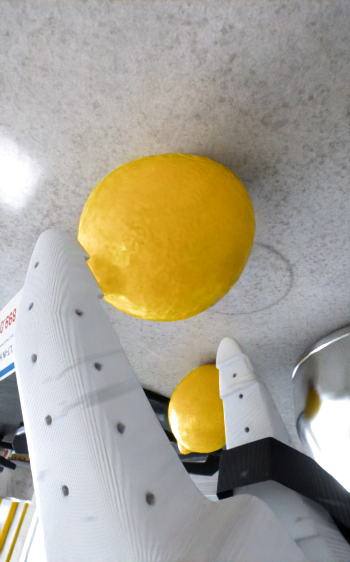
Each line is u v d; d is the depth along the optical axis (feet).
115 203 0.324
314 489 0.264
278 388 1.070
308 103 0.397
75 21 0.358
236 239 0.353
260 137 0.437
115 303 0.366
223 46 0.361
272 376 1.005
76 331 0.174
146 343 0.927
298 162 0.458
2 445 2.032
